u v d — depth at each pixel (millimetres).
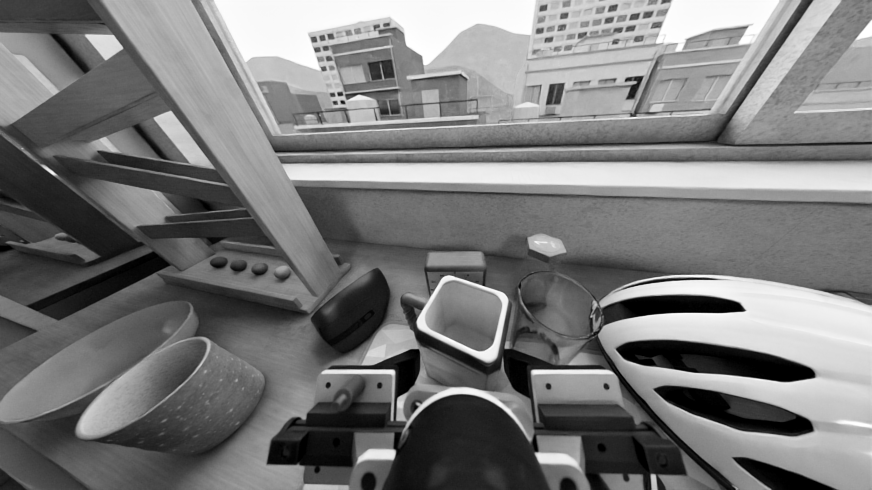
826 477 104
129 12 140
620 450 78
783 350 124
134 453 186
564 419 83
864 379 107
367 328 262
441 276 254
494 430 57
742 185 241
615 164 346
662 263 336
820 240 264
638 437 78
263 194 230
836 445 104
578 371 96
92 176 277
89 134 254
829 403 108
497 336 149
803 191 224
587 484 64
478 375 142
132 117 223
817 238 263
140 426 137
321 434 85
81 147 290
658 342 166
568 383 93
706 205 271
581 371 96
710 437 133
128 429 133
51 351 279
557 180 295
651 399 160
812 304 138
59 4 145
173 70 160
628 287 233
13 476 190
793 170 272
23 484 186
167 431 149
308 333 278
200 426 164
